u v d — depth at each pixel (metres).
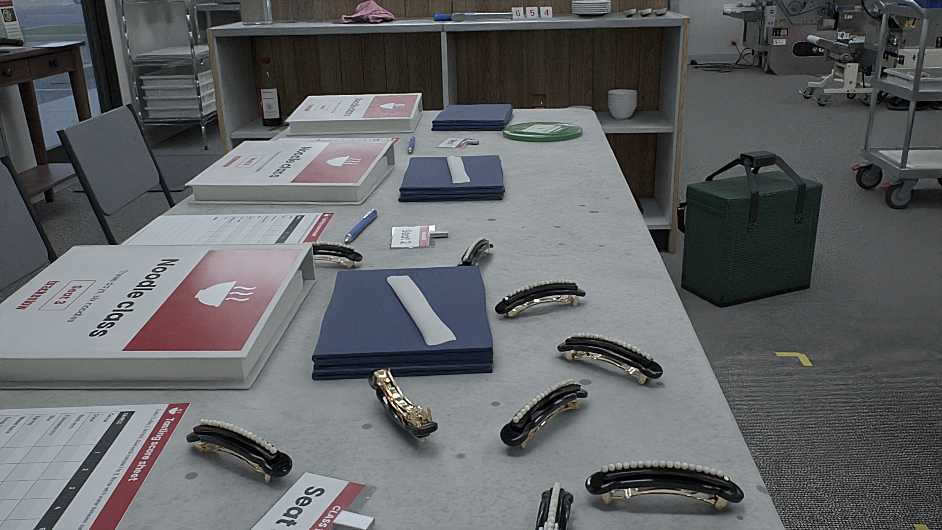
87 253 0.968
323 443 0.656
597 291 0.942
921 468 1.840
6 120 3.992
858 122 5.614
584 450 0.637
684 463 0.560
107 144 1.891
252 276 0.893
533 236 1.137
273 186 1.316
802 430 2.000
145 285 0.879
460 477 0.607
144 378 0.758
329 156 1.454
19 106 4.094
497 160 1.469
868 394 2.155
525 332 0.842
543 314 0.884
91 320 0.807
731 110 6.184
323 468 0.623
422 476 0.610
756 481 0.593
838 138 5.146
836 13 7.838
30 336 0.780
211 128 6.060
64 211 4.036
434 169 1.422
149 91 5.284
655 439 0.648
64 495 0.598
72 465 0.635
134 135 2.027
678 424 0.668
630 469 0.564
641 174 3.520
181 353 0.742
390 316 0.830
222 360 0.746
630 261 1.032
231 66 3.208
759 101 6.532
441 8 3.333
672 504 0.571
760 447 1.936
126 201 1.907
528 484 0.597
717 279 2.697
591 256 1.053
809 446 1.934
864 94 6.717
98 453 0.650
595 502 0.575
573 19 2.966
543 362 0.778
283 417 0.696
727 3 8.741
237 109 3.274
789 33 7.823
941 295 2.760
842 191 3.998
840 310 2.666
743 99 6.644
